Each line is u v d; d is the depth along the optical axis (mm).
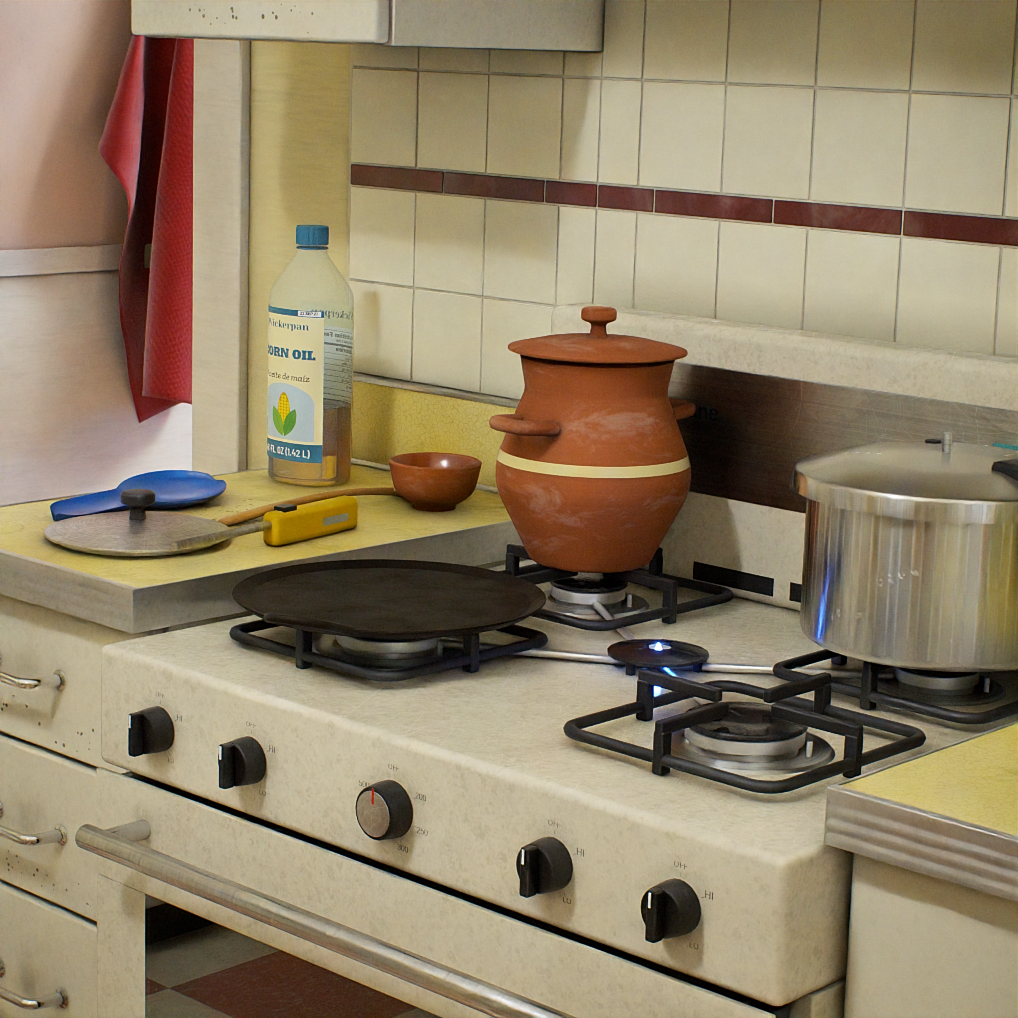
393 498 2599
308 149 2825
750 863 1630
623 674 2066
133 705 2089
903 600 1927
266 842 1979
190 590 2185
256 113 2880
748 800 1731
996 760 1704
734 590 2356
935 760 1699
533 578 2251
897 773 1666
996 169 2182
